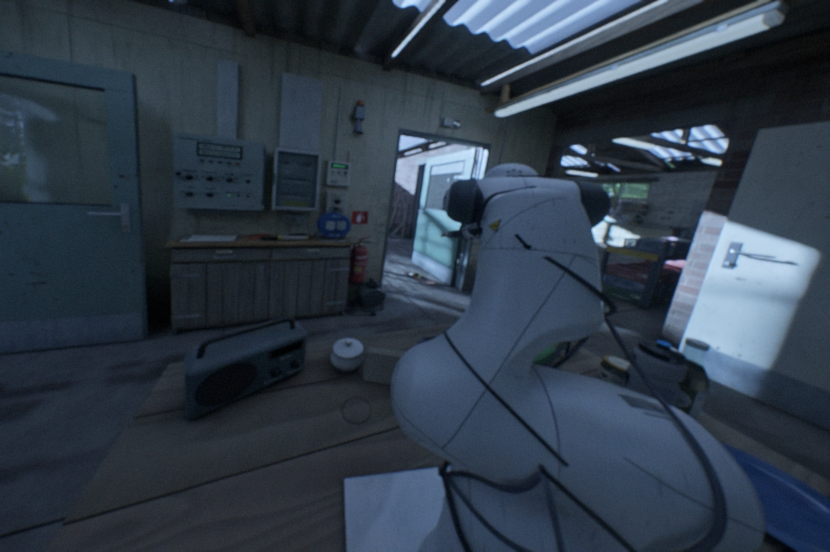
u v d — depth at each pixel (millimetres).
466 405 193
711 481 151
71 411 1028
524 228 242
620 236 6418
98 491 345
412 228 5679
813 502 381
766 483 409
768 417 1234
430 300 2375
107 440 924
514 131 2479
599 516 161
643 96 2000
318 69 1783
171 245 1447
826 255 1190
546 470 167
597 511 161
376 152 2048
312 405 506
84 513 322
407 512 339
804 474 432
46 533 676
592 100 2244
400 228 6072
